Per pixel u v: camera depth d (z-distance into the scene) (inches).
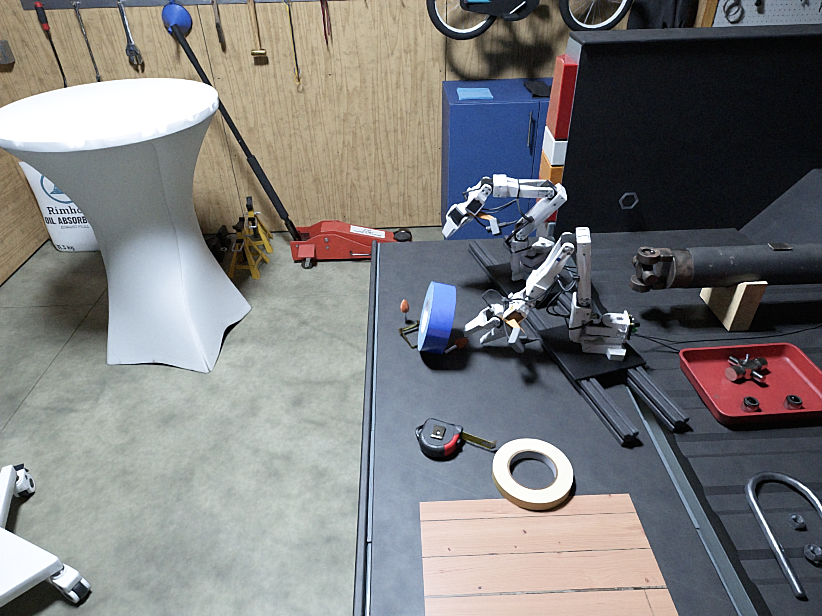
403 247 61.51
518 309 42.67
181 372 98.41
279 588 66.60
